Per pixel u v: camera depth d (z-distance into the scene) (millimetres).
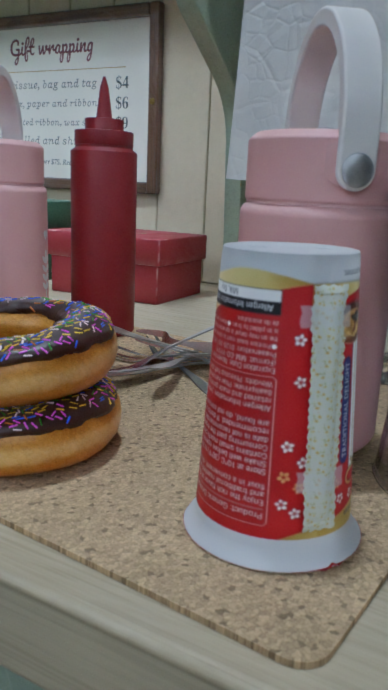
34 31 947
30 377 266
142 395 401
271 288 210
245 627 195
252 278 212
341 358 217
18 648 224
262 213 281
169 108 866
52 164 978
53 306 328
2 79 475
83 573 222
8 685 271
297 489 221
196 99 843
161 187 896
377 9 537
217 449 231
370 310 284
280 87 593
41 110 969
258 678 179
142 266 711
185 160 869
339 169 260
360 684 179
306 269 207
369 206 273
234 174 631
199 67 833
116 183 511
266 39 590
